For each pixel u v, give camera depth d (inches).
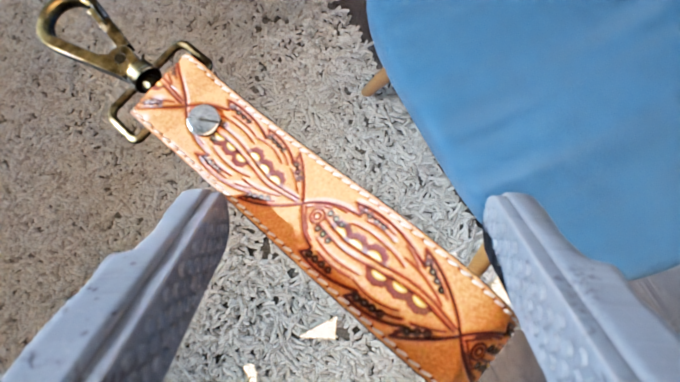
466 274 4.18
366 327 4.17
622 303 3.12
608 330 2.87
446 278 4.21
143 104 5.58
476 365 4.28
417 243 4.29
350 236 4.49
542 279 3.52
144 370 3.04
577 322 2.99
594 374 2.76
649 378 2.52
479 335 4.21
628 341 2.76
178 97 5.52
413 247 4.30
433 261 4.23
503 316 4.26
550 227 4.15
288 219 4.83
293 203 4.90
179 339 3.72
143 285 3.35
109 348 2.77
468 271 4.19
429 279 4.19
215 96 5.56
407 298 4.18
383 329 4.14
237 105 5.54
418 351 4.10
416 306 4.16
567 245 3.83
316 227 4.67
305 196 4.88
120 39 5.99
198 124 5.44
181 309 3.68
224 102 5.54
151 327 3.12
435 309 4.15
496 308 4.22
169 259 3.67
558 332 3.24
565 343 3.07
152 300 3.21
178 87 5.52
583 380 2.89
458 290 4.17
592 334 2.88
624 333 2.82
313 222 4.72
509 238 4.26
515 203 4.53
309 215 4.76
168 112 5.50
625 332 2.83
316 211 4.75
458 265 4.20
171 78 5.59
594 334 2.88
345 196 4.70
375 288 4.24
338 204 4.70
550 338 3.30
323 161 4.98
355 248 4.43
